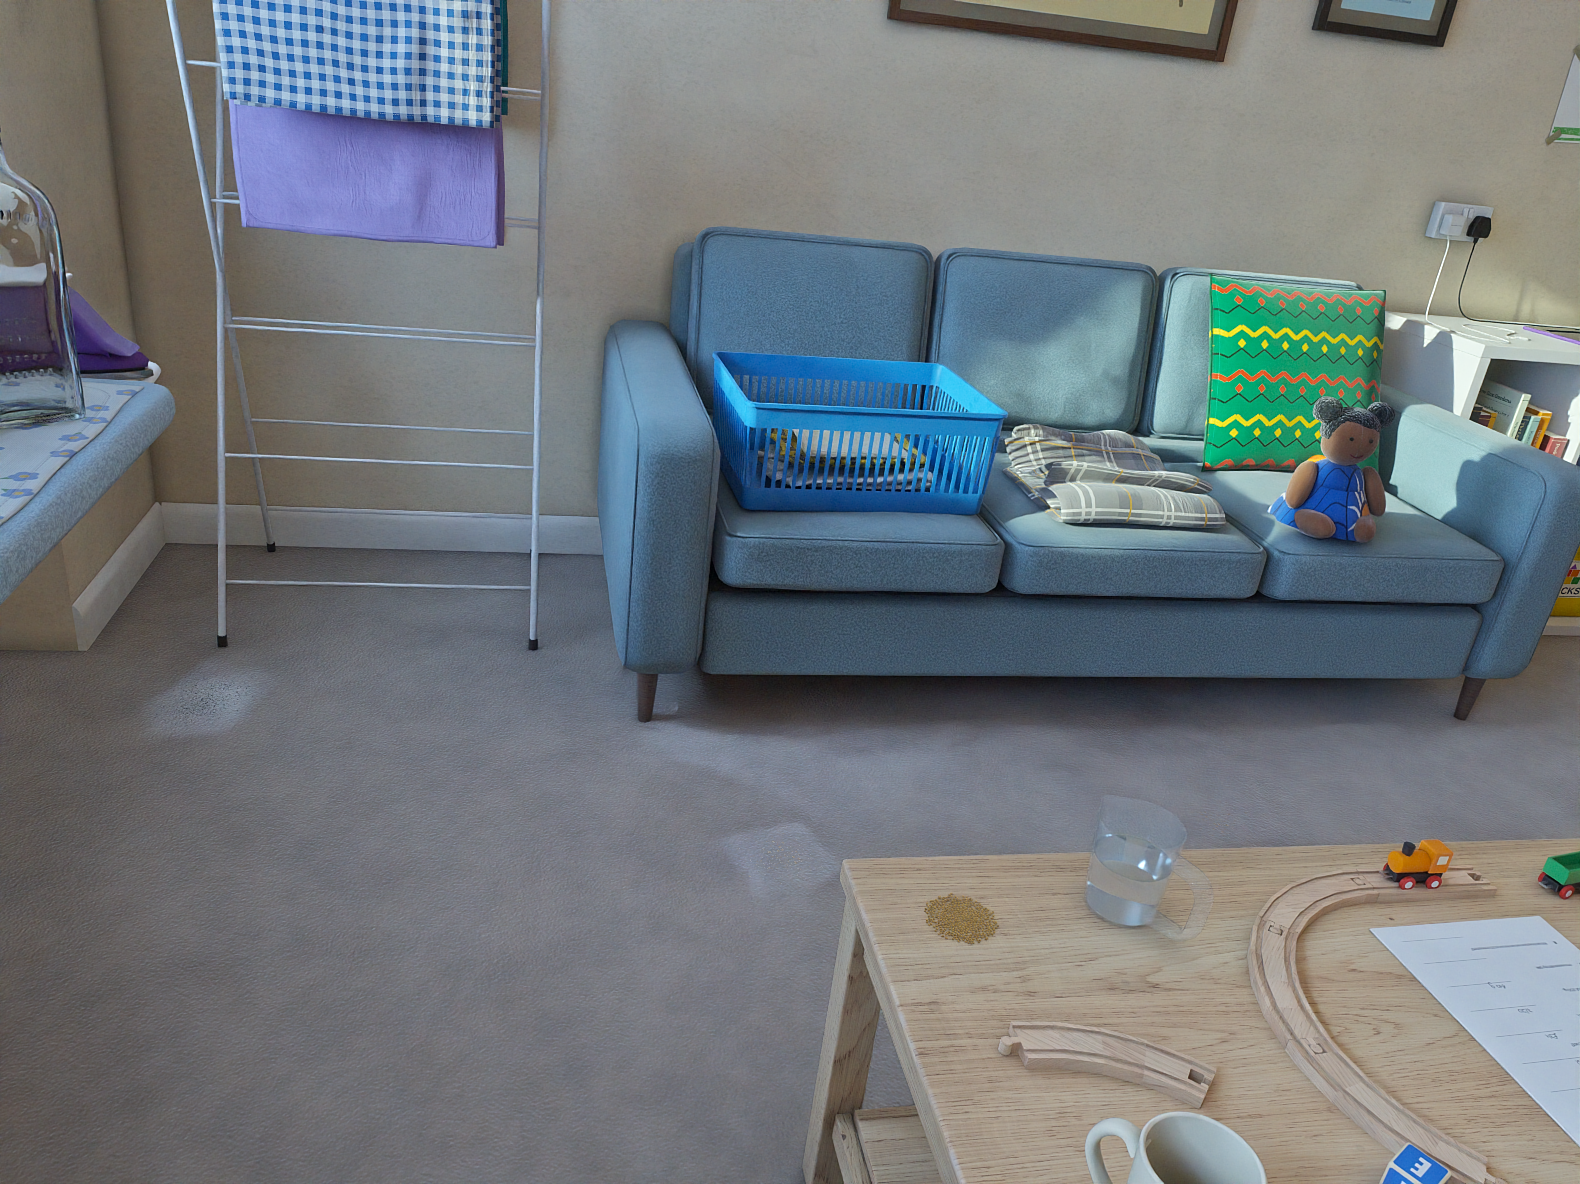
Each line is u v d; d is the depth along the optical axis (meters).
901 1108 1.281
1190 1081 0.957
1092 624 2.271
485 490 2.829
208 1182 1.276
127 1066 1.401
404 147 2.091
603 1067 1.477
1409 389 2.949
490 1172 1.324
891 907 1.134
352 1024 1.496
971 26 2.561
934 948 1.087
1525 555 2.380
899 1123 1.263
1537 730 2.616
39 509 0.699
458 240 2.174
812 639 2.171
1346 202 2.917
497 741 2.123
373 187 2.109
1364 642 2.414
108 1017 1.464
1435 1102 0.981
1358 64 2.775
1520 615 2.433
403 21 1.937
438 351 2.670
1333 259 2.976
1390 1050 1.031
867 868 1.185
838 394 2.405
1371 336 2.655
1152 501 2.216
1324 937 1.164
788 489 2.093
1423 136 2.880
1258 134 2.803
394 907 1.700
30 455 0.768
